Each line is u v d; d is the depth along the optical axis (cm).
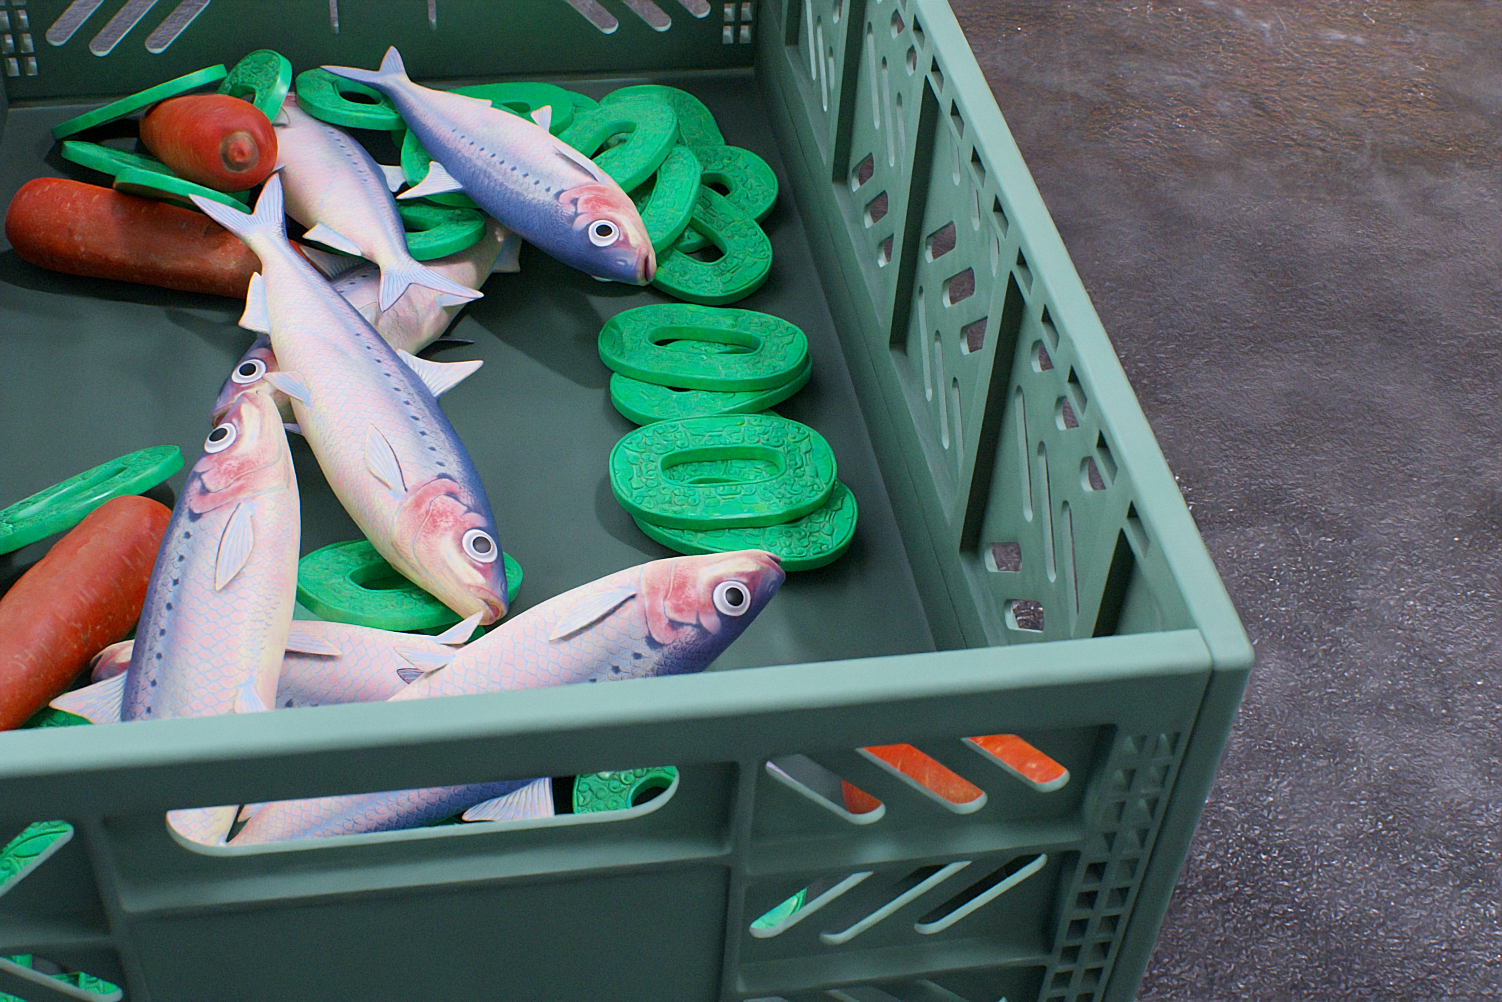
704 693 44.2
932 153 69.6
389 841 46.6
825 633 71.9
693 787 47.1
